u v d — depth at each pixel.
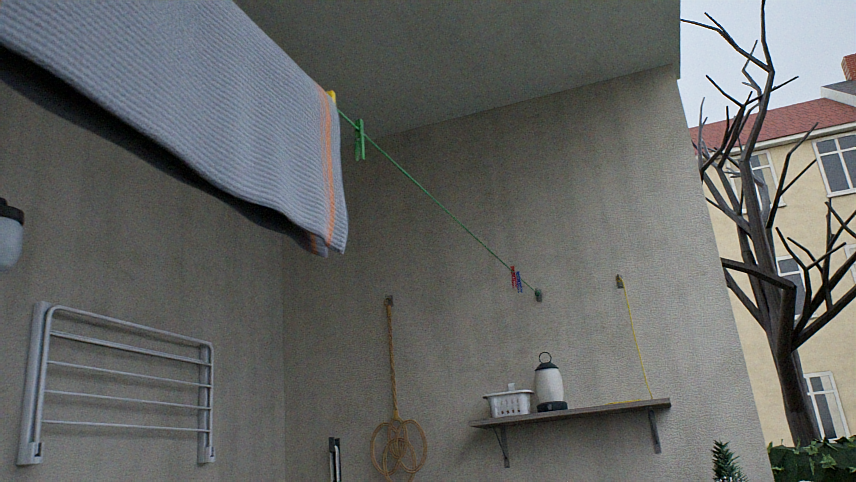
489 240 2.695
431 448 2.530
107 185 2.074
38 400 1.658
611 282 2.488
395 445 2.579
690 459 2.235
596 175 2.626
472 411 2.519
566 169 2.674
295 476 2.676
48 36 0.487
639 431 2.311
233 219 2.692
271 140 0.778
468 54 2.483
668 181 2.527
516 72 2.622
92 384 1.874
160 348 2.157
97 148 2.064
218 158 0.670
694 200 2.475
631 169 2.587
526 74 2.641
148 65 0.592
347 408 2.687
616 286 2.478
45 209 1.837
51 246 1.832
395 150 2.963
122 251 2.080
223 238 2.602
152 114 0.585
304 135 0.860
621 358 2.399
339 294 2.847
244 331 2.616
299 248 2.980
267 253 2.888
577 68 2.634
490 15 2.284
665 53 2.590
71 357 1.825
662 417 2.300
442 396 2.573
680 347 2.345
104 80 0.534
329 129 0.942
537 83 2.710
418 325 2.690
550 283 2.562
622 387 2.370
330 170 0.921
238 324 2.587
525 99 2.818
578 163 2.665
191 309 2.340
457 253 2.724
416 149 2.929
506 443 2.441
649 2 2.294
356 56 2.433
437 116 2.885
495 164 2.783
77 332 1.860
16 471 1.611
